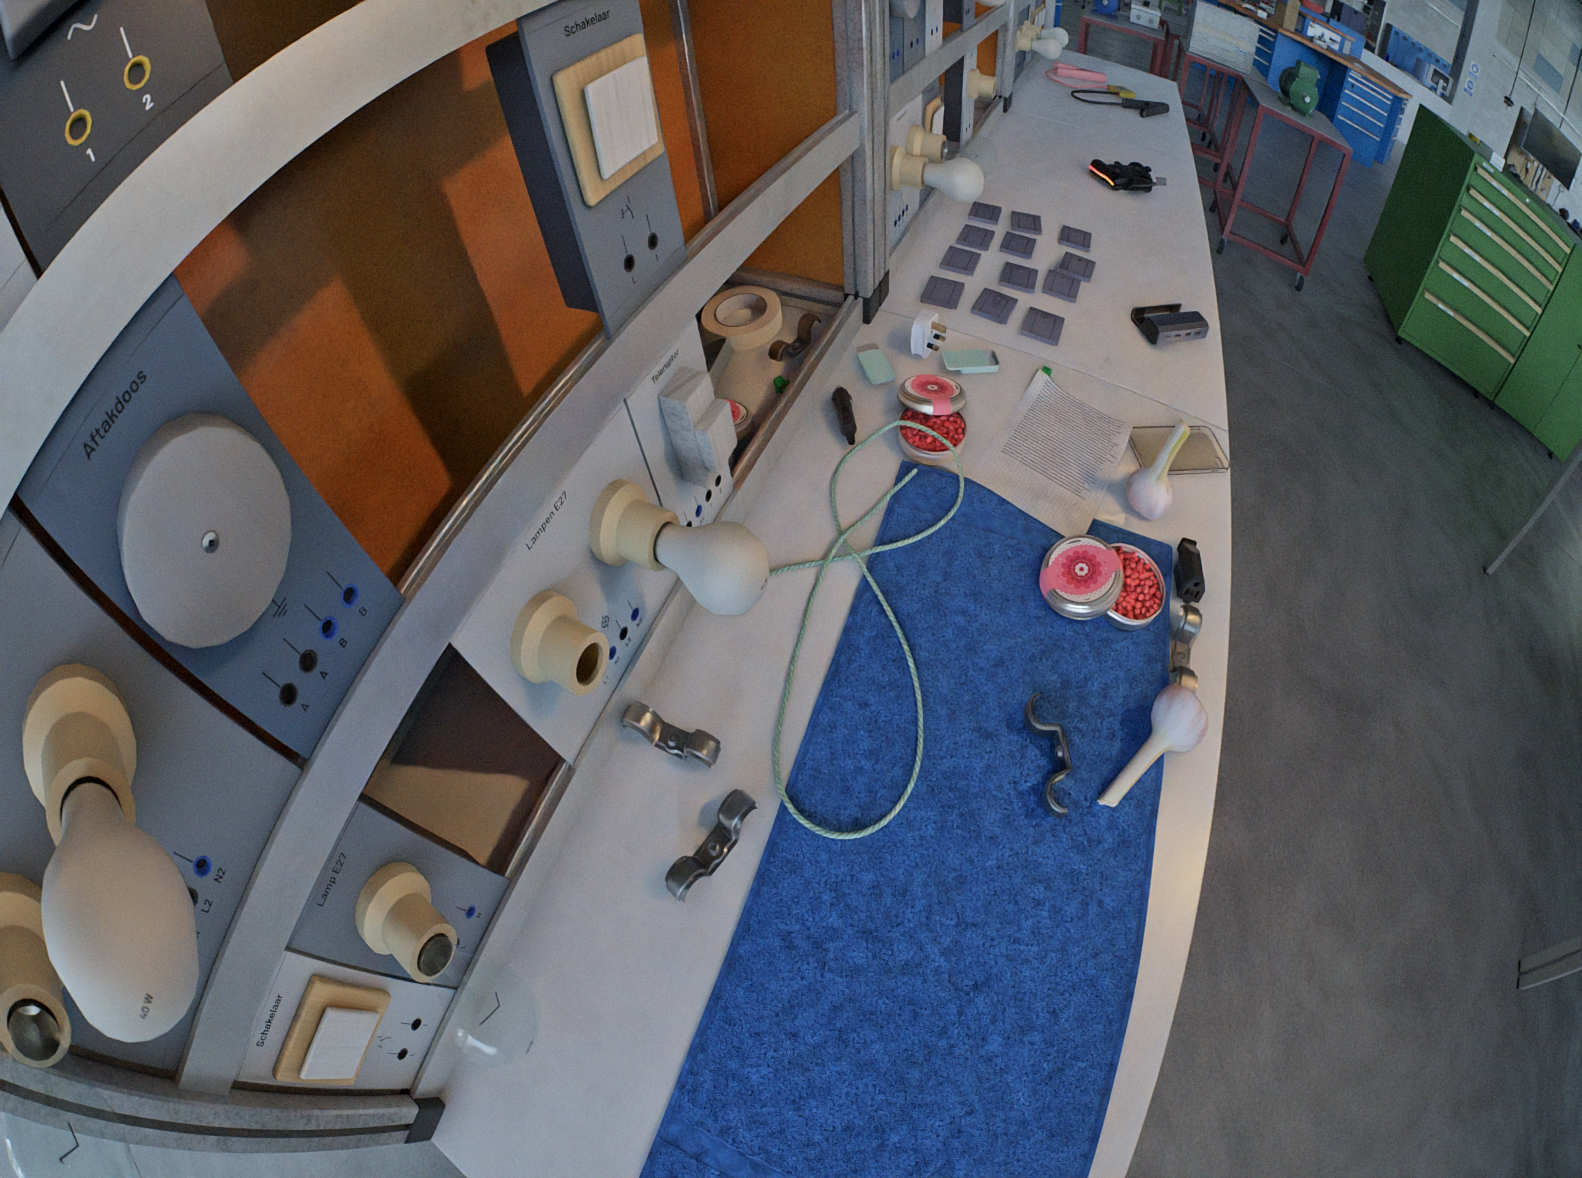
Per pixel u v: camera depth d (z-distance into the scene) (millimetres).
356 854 279
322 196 315
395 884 298
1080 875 443
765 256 829
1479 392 1863
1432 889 911
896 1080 379
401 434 472
